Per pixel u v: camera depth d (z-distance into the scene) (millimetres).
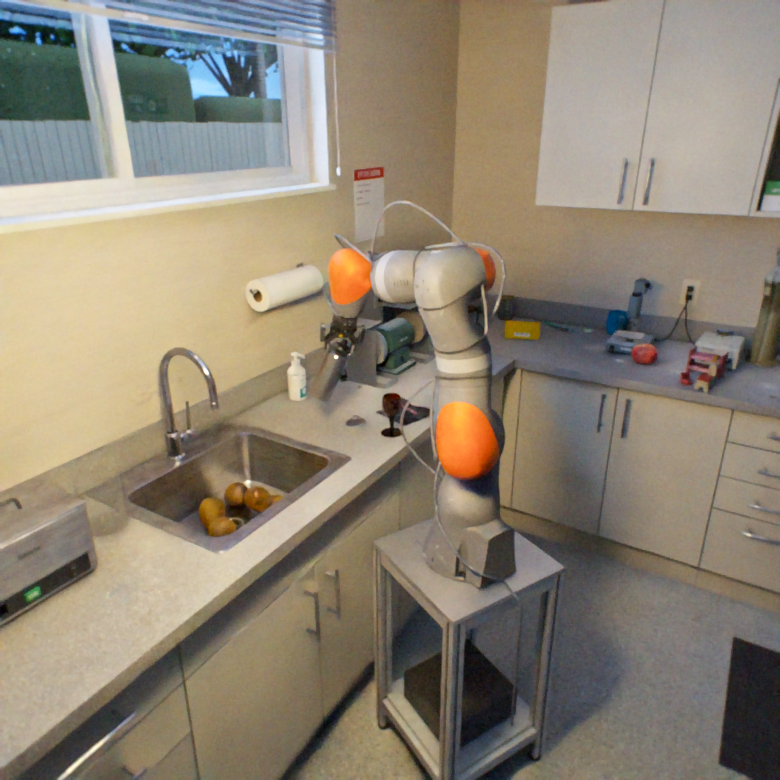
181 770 1423
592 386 2575
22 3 1353
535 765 1970
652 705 2171
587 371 2533
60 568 1336
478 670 1984
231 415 2140
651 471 2564
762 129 2224
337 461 1860
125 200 1762
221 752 1535
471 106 3043
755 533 2433
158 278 1801
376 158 2594
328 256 2450
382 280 1586
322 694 1905
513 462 2894
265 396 2270
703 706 2170
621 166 2490
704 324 2804
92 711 1124
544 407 2719
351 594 1934
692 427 2422
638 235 2841
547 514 2891
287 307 2303
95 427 1726
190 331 1939
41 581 1306
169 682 1331
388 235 2788
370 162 2564
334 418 2138
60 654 1201
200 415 2019
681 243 2762
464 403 1507
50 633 1250
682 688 2236
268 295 2022
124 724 1190
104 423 1747
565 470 2767
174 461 1866
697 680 2268
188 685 1383
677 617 2548
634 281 2914
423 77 2776
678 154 2377
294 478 1987
